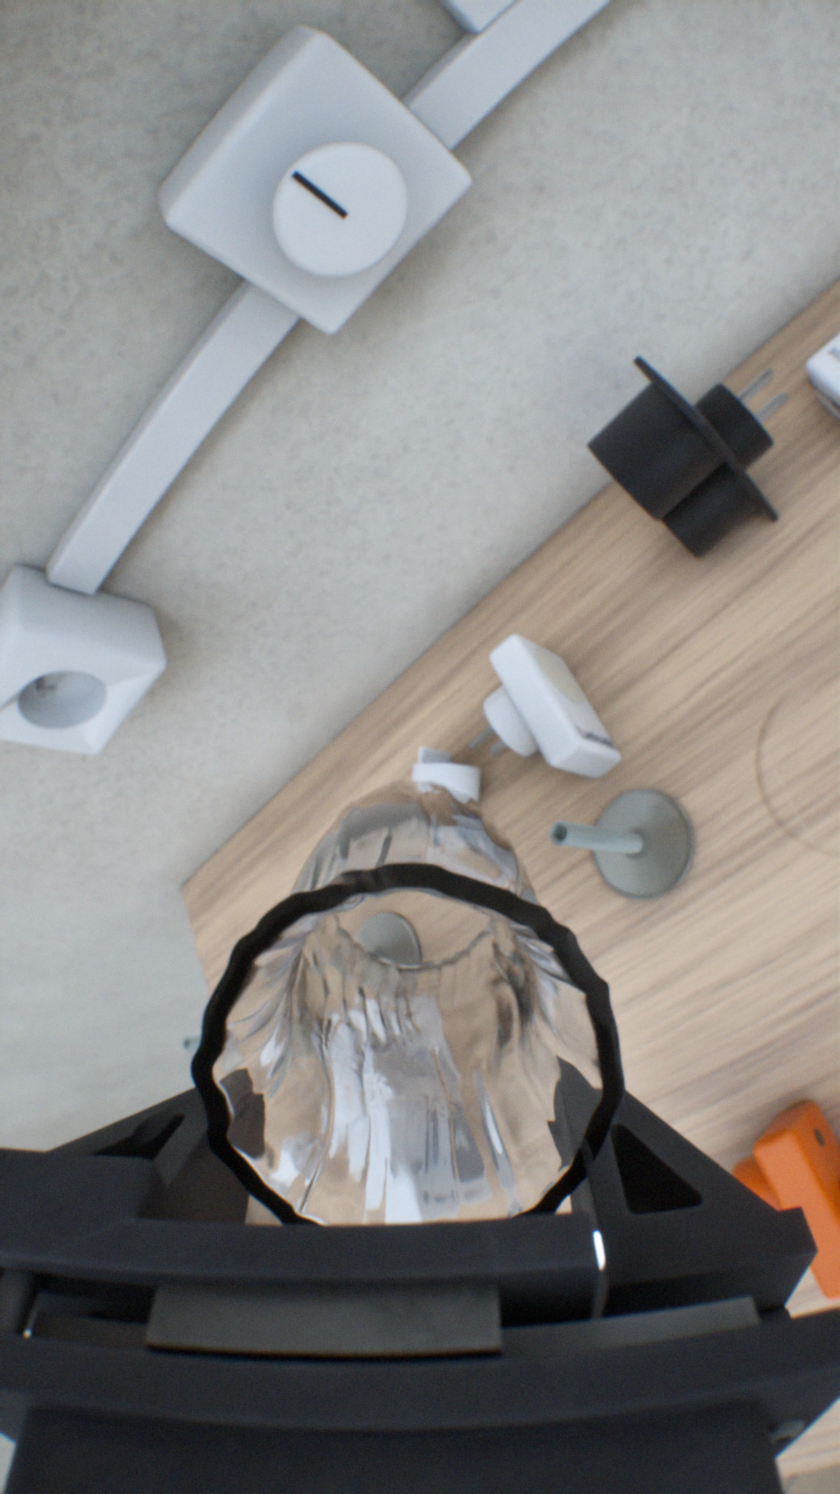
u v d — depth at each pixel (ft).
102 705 1.054
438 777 1.260
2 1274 0.265
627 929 1.128
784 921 0.983
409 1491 0.183
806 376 1.063
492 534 1.275
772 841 1.012
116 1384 0.203
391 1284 0.246
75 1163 0.287
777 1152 0.793
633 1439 0.193
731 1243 0.314
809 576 1.030
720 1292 0.316
